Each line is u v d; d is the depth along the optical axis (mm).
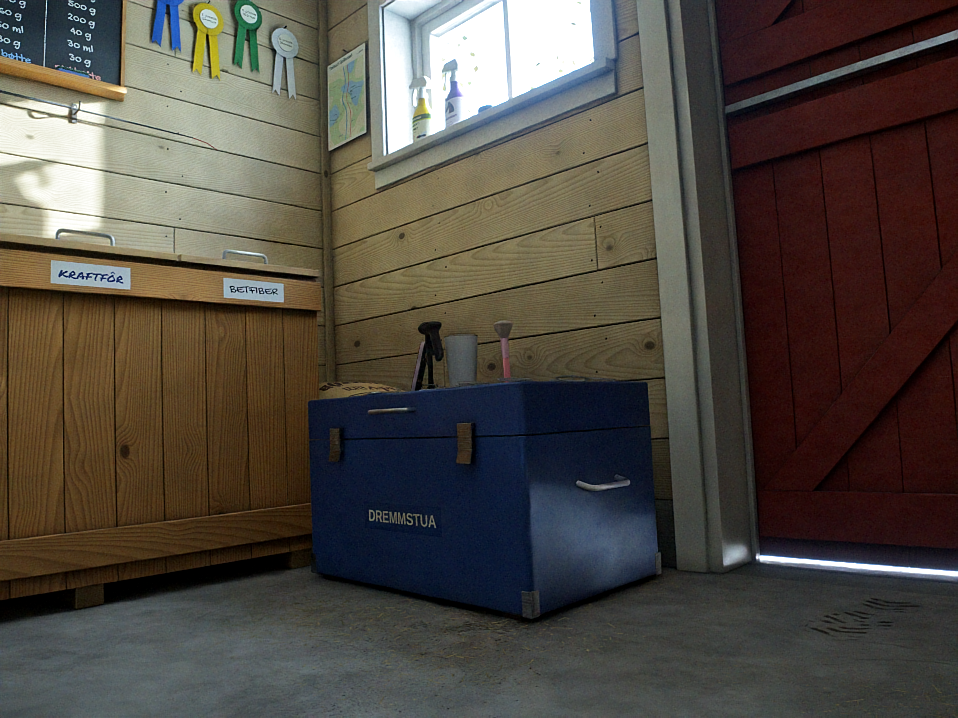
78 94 2157
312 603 1548
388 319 2507
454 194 2290
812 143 1664
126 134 2252
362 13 2666
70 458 1555
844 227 1630
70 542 1524
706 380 1677
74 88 2135
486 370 2174
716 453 1657
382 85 2548
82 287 1590
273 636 1310
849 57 1625
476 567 1412
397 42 2605
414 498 1546
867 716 841
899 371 1526
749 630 1208
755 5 1767
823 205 1663
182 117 2389
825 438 1632
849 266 1620
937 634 1114
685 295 1702
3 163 1997
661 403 1760
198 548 1722
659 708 911
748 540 1733
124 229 2225
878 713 846
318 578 1801
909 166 1535
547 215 2024
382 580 1616
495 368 2148
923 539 1481
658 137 1761
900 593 1368
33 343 1524
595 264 1906
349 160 2695
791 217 1716
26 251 1515
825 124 1643
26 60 2047
